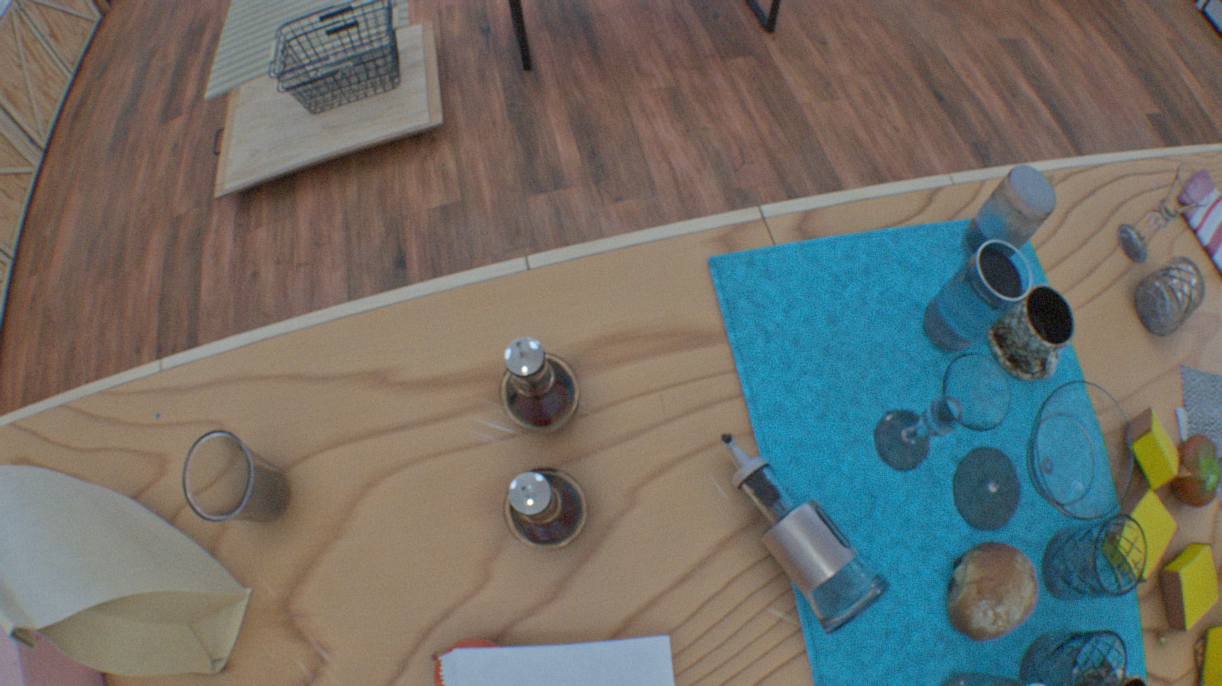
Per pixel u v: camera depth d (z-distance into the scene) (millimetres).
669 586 555
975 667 506
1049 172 728
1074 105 2078
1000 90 2081
